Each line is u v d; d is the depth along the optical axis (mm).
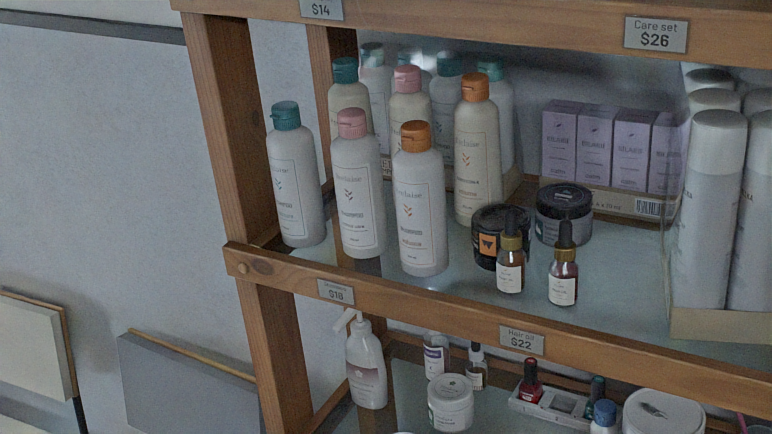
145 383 1864
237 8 925
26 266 2109
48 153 1843
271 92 1457
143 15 1497
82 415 2119
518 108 1244
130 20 1518
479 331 981
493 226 1016
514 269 970
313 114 1435
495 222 1024
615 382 1400
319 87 1252
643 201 1095
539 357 956
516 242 960
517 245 962
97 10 1546
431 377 1395
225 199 1110
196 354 1798
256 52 1430
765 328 873
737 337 885
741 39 692
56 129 1790
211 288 1795
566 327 930
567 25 756
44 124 1801
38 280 2113
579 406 1310
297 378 1301
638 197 1095
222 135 1056
